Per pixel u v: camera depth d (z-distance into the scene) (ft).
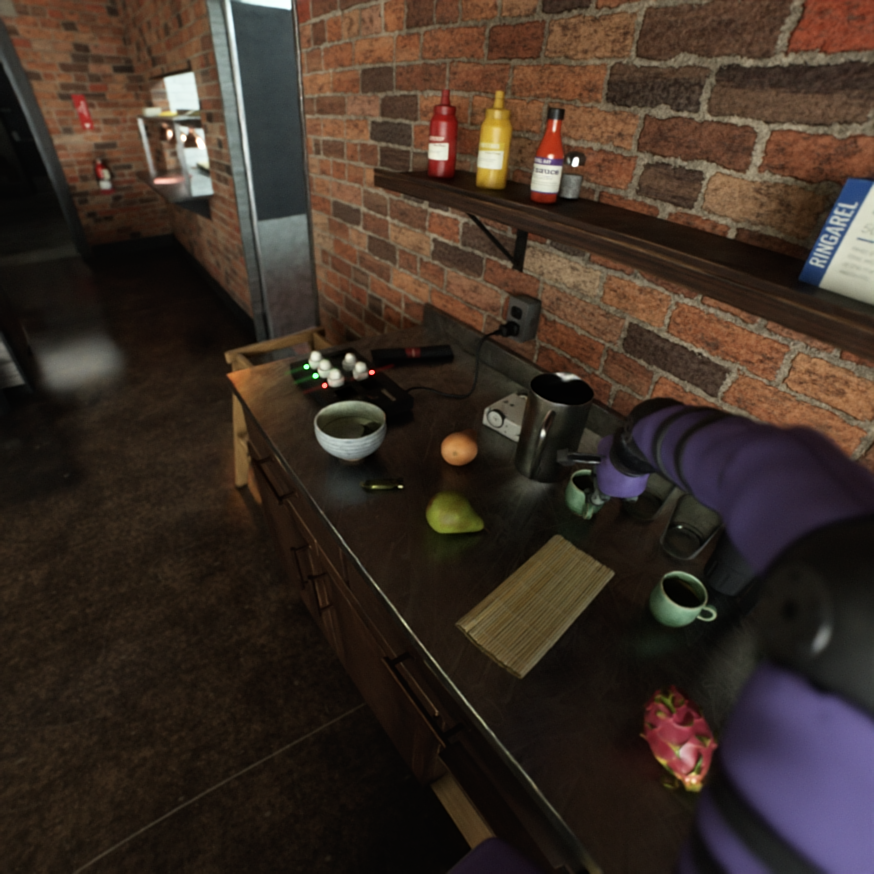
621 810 1.550
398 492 2.874
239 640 5.022
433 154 3.126
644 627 2.172
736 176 2.134
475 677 1.964
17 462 7.131
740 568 2.167
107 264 15.456
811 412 2.225
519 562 2.482
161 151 14.045
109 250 16.148
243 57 7.382
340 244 5.874
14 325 9.126
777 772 0.550
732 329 2.429
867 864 0.479
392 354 4.122
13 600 5.165
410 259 4.733
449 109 2.946
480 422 3.490
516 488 2.942
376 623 2.797
